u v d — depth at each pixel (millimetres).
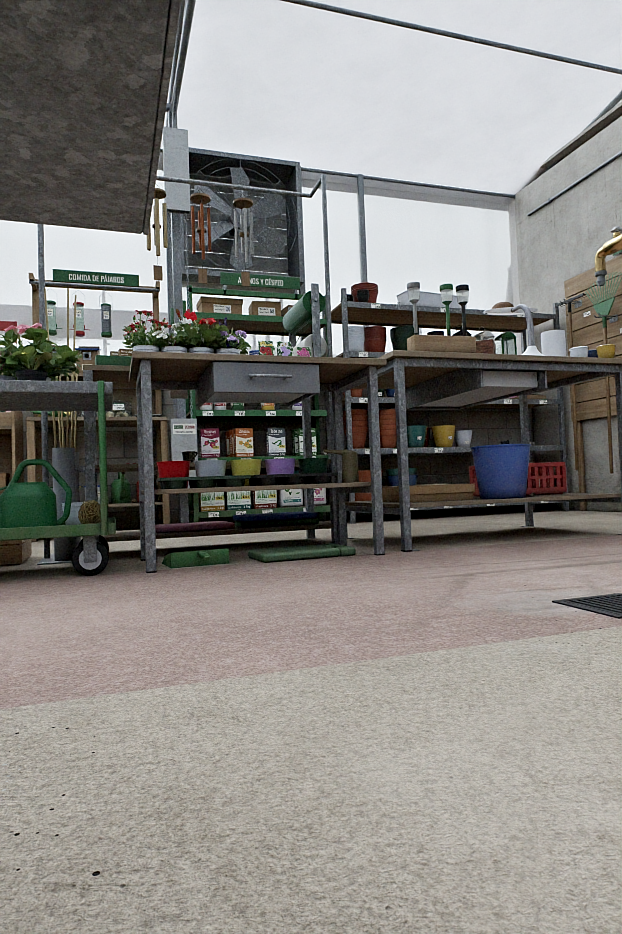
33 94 297
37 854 502
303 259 5006
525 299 5762
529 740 685
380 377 3094
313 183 5249
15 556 2613
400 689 869
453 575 1895
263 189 3211
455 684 882
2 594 1850
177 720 783
